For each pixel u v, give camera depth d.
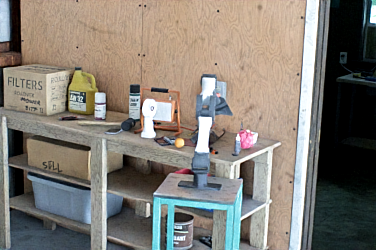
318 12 3.509
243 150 3.512
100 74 4.378
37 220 4.929
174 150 3.474
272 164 3.784
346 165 6.634
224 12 3.798
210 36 3.874
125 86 4.278
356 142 6.702
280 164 3.756
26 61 4.739
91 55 4.394
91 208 3.911
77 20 4.413
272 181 3.802
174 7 3.978
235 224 3.291
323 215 5.239
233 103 3.861
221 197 2.997
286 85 3.659
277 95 3.698
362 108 6.896
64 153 4.087
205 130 3.196
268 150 3.650
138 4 4.119
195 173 3.106
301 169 3.685
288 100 3.667
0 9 4.806
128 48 4.216
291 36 3.596
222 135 3.669
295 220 3.756
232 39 3.798
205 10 3.864
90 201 4.046
